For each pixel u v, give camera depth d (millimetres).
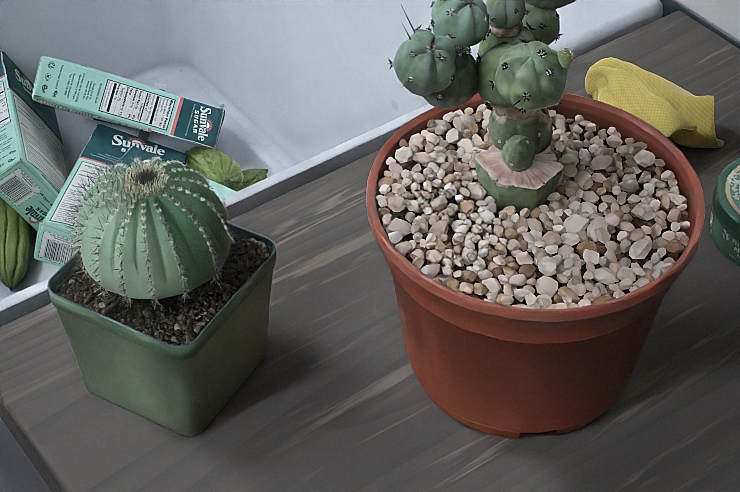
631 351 734
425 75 622
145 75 1513
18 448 926
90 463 756
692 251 694
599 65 948
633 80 924
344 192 911
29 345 817
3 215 1308
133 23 1473
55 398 788
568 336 684
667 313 832
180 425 762
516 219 723
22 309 848
